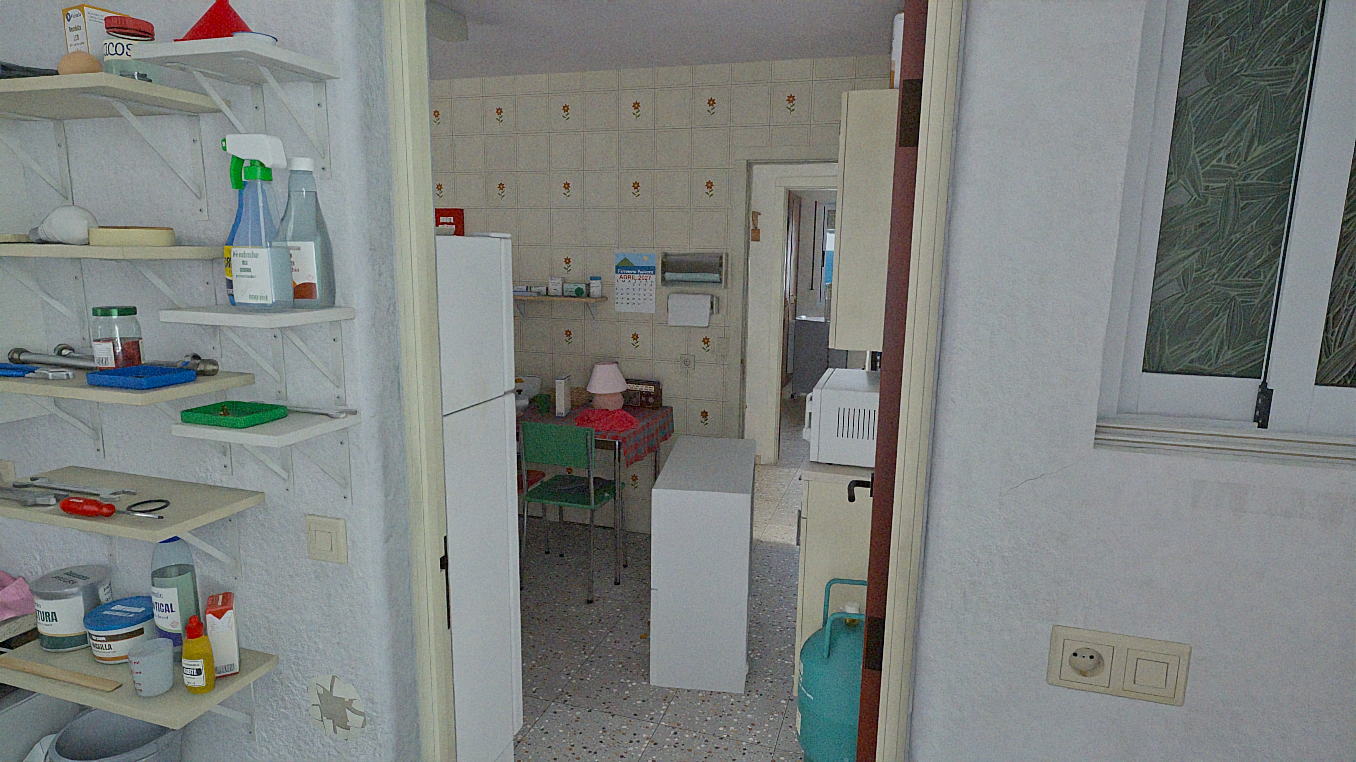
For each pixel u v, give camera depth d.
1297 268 0.879
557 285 4.078
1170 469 0.875
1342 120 0.844
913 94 1.030
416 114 1.200
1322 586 0.849
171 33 1.198
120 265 1.313
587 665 2.888
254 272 1.039
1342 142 0.847
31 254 1.092
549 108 3.982
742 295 3.828
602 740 2.451
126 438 1.380
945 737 1.009
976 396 0.926
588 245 4.044
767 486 5.104
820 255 8.671
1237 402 0.944
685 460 2.983
